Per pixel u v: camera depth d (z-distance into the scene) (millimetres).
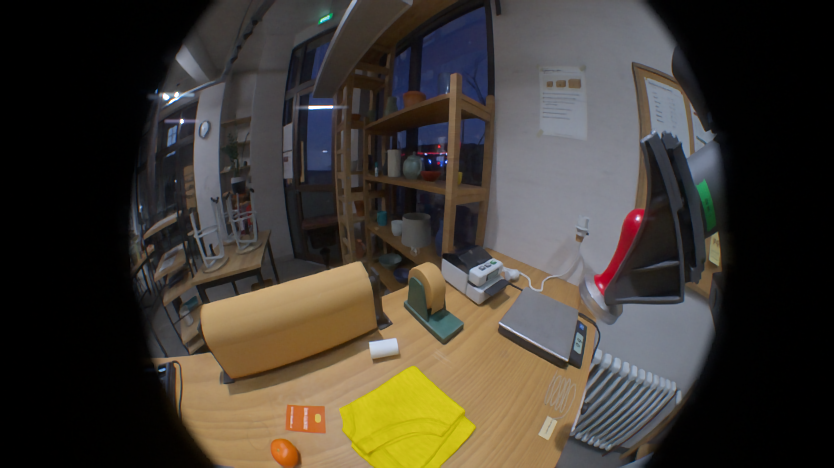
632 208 374
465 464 151
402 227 1095
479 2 590
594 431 344
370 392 258
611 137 389
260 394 175
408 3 382
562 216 614
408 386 279
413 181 942
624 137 345
